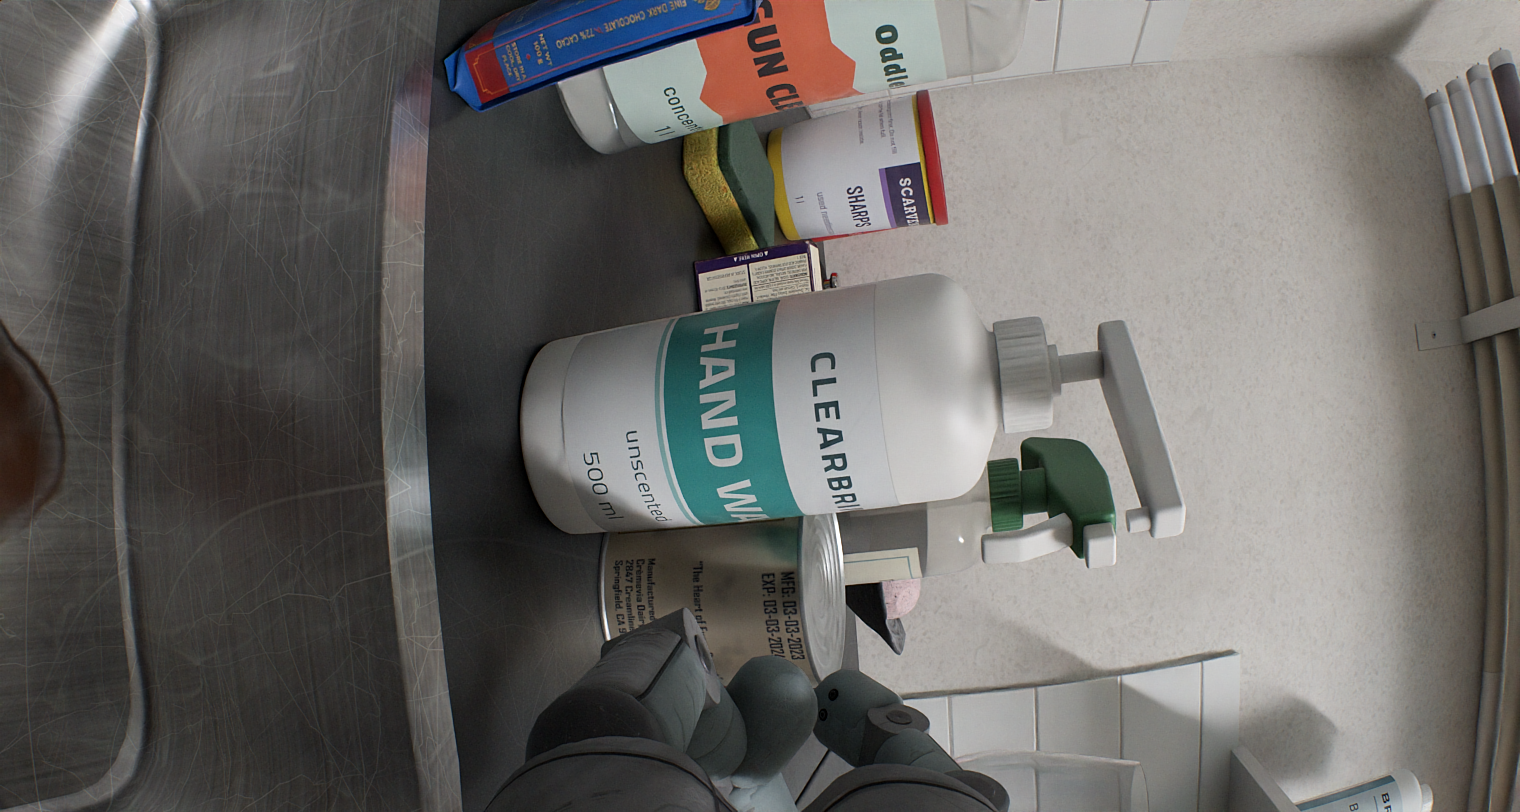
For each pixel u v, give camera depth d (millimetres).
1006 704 802
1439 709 642
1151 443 199
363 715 195
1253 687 728
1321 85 729
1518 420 550
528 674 255
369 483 197
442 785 198
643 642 150
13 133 169
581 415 260
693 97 309
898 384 231
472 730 220
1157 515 183
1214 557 754
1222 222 767
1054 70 807
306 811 194
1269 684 723
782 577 292
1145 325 790
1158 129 792
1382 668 676
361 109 208
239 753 207
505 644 245
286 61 221
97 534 216
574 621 291
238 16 233
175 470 223
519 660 251
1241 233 760
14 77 164
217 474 216
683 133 338
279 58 222
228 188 224
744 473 249
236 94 227
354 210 205
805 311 250
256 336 213
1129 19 690
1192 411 770
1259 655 729
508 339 267
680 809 89
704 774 100
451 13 237
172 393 226
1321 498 718
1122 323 240
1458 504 654
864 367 234
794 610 289
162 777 207
